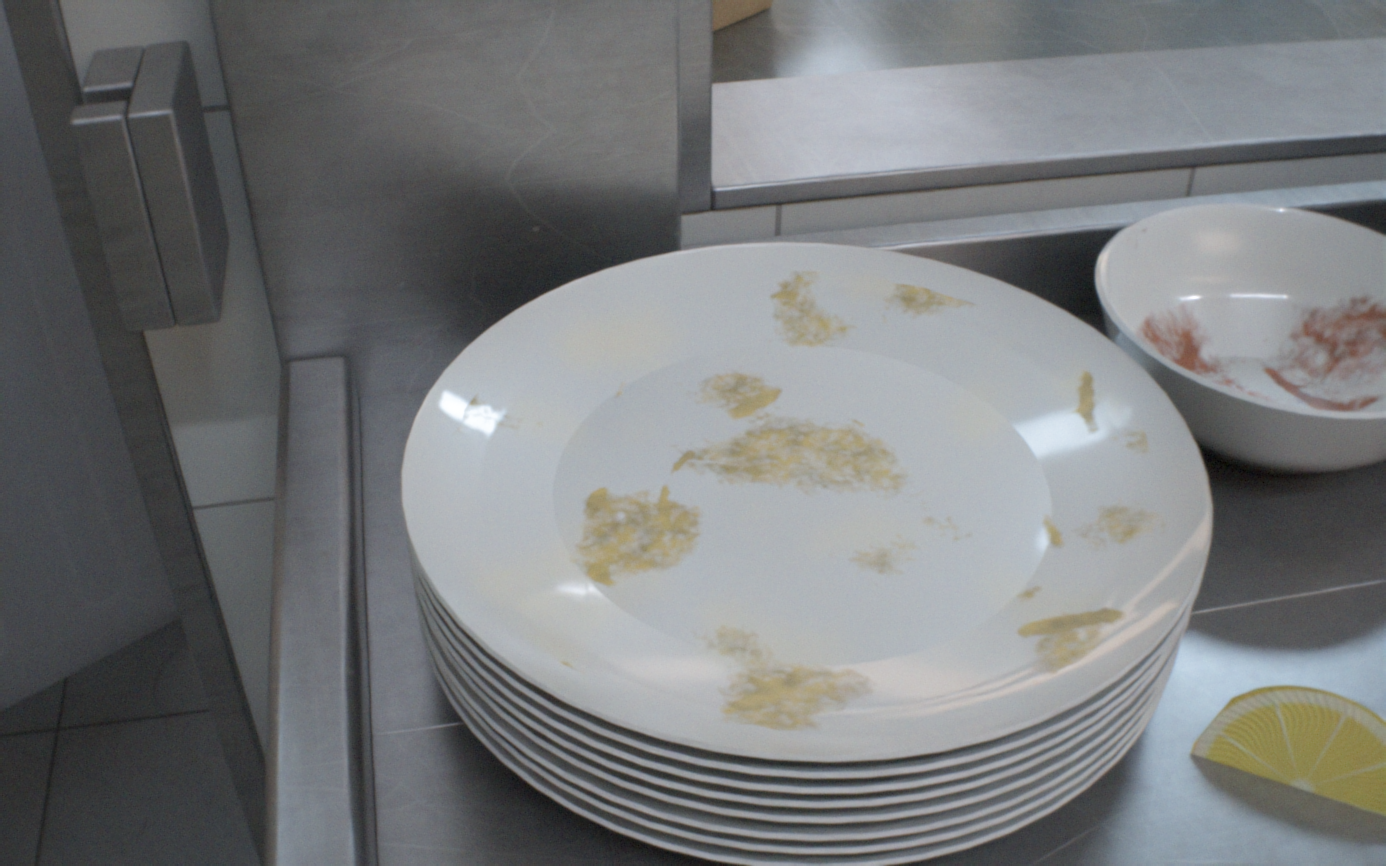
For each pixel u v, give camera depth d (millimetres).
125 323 546
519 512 470
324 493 529
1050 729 388
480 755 465
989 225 634
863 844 402
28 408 1486
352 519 521
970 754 383
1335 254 614
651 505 477
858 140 664
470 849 436
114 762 1577
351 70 529
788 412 515
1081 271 647
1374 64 736
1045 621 426
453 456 481
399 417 606
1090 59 736
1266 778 451
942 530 465
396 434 597
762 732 385
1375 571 525
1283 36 845
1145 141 663
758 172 640
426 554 438
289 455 547
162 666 1692
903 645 426
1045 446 497
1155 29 850
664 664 416
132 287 537
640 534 466
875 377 531
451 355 614
